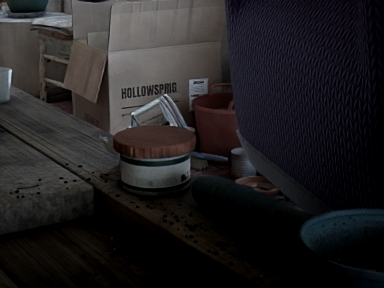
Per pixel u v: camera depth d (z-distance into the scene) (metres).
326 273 0.451
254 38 0.782
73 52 4.119
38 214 0.696
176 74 3.892
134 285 0.592
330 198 0.646
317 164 0.661
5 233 0.684
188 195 0.689
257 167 0.826
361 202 0.590
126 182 0.699
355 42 0.591
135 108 3.825
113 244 0.667
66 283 0.598
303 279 0.524
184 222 0.629
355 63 0.585
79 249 0.659
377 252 0.511
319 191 0.667
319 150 0.653
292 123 0.703
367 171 0.575
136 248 0.658
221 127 3.598
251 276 0.532
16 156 0.812
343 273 0.437
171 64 3.876
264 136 0.782
